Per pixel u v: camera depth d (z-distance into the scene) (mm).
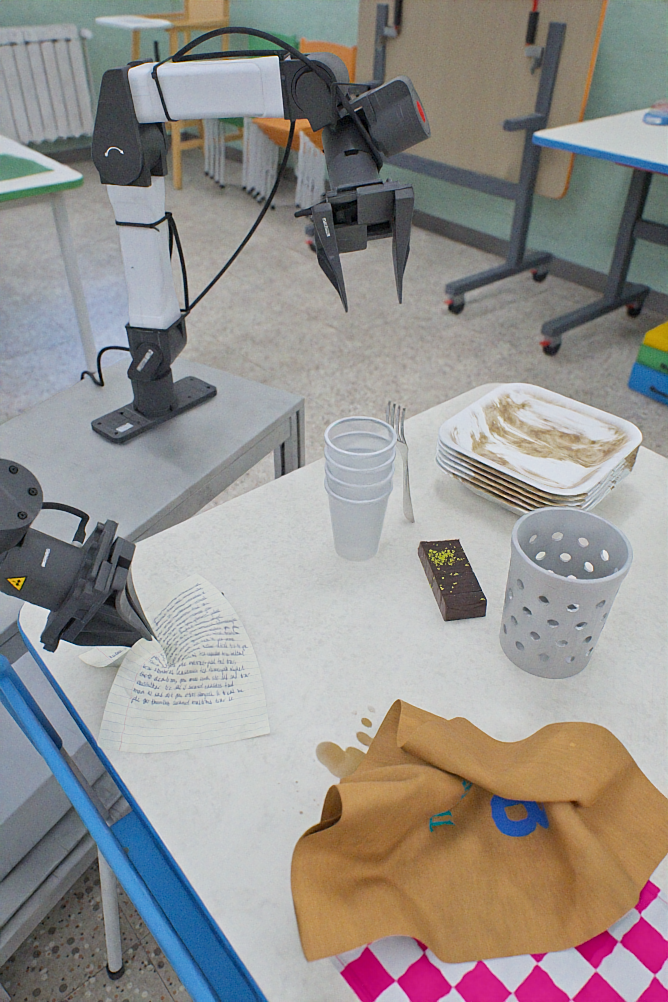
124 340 2723
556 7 2526
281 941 527
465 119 2967
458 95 2951
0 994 1012
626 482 965
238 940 527
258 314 2914
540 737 598
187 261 3363
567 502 823
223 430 1115
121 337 2743
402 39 3062
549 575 630
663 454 2162
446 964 515
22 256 3397
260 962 516
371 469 750
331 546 861
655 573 829
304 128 3462
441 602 776
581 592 632
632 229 2562
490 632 758
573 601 640
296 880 523
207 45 4537
